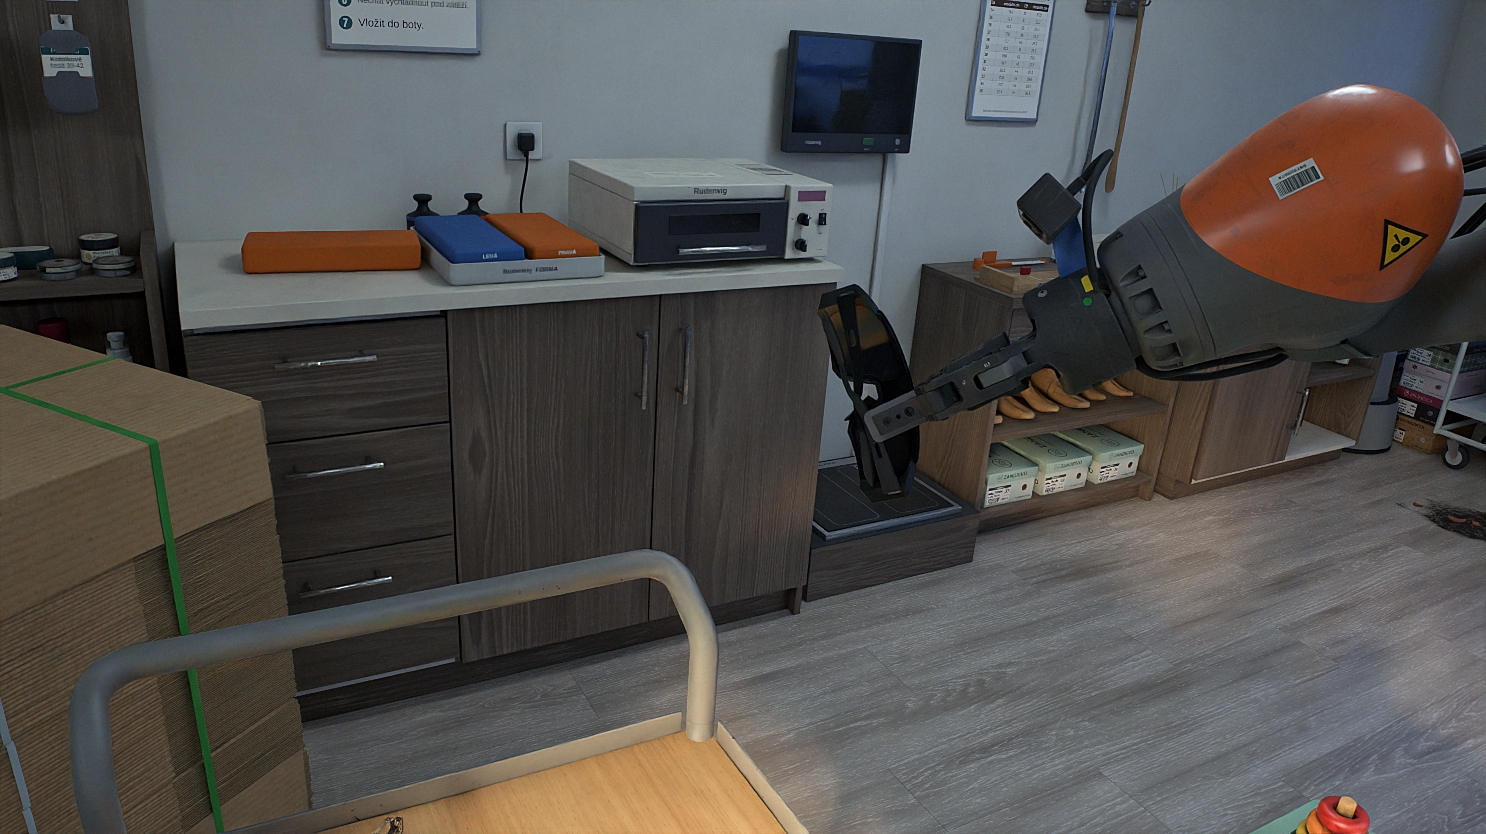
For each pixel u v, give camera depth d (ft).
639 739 2.892
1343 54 11.983
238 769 5.102
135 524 4.273
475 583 2.703
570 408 6.713
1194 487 11.239
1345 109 1.865
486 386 6.375
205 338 5.481
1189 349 2.015
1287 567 9.790
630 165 7.427
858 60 8.574
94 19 6.040
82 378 4.899
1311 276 1.870
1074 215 1.975
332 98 6.929
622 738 2.860
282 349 5.700
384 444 6.185
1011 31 9.435
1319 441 12.232
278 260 6.102
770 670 7.698
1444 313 2.005
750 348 7.233
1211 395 10.514
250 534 4.899
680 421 7.165
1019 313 9.081
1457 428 13.115
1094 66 10.138
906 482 2.251
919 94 9.245
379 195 7.307
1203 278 1.935
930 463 10.204
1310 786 6.797
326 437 6.008
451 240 6.312
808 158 8.922
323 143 7.003
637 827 2.584
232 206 6.861
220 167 6.741
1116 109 10.487
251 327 5.633
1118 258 2.028
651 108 8.069
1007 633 8.390
